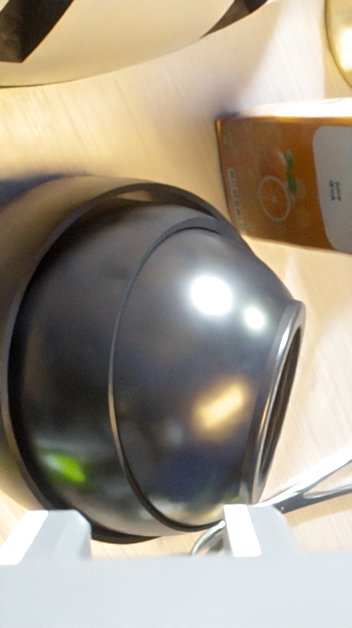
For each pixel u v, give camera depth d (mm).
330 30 315
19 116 258
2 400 227
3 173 262
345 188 265
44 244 225
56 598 62
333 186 269
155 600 62
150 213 235
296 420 377
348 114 254
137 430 220
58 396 221
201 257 226
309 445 387
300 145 272
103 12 196
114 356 216
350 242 276
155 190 251
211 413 223
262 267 240
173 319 217
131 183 244
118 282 217
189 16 213
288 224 296
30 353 223
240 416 227
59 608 60
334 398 387
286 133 274
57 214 232
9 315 222
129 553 346
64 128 269
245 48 299
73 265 223
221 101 301
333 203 273
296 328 244
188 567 67
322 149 265
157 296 217
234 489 241
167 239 229
